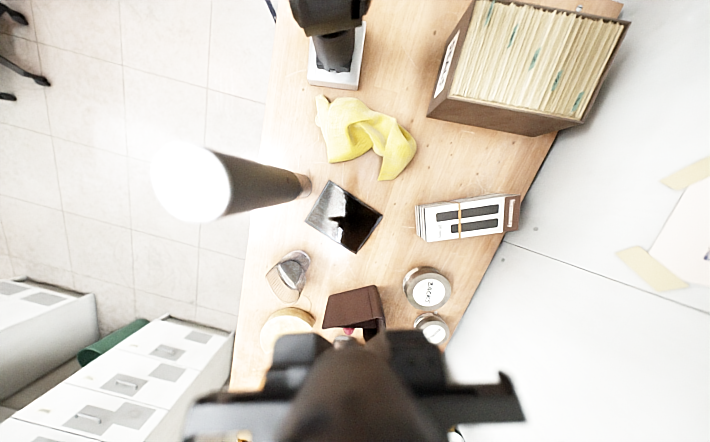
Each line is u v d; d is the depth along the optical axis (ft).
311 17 0.492
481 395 0.267
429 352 0.298
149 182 4.068
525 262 0.903
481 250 1.053
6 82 3.723
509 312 0.916
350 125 0.820
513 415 0.246
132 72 3.533
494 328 0.970
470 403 0.253
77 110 3.775
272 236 1.111
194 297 4.779
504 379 0.275
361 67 0.866
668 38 0.631
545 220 0.864
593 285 0.653
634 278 0.570
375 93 0.889
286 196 0.645
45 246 4.667
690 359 0.455
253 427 0.249
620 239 0.619
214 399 0.284
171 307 4.909
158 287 4.770
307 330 1.158
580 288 0.684
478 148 0.922
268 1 2.674
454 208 0.855
